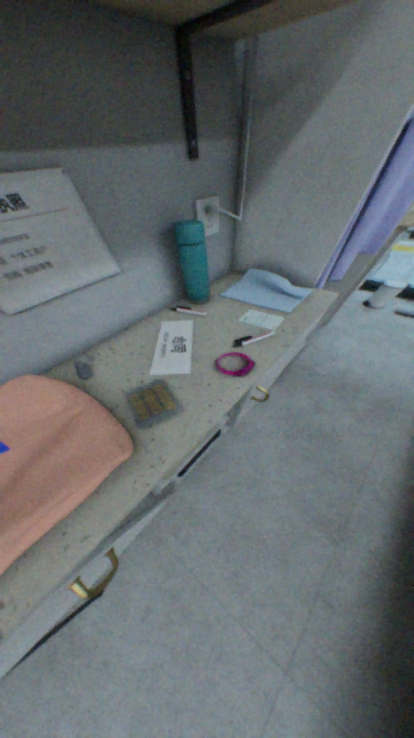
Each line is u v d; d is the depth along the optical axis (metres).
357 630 0.647
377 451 1.006
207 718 0.562
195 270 0.441
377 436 1.056
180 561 0.780
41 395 0.307
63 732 0.560
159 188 0.343
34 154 0.224
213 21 0.227
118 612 0.701
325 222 0.426
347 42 0.259
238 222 0.530
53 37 0.189
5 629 0.183
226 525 0.845
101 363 0.410
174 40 0.247
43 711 0.583
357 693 0.574
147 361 0.406
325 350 1.502
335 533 0.808
